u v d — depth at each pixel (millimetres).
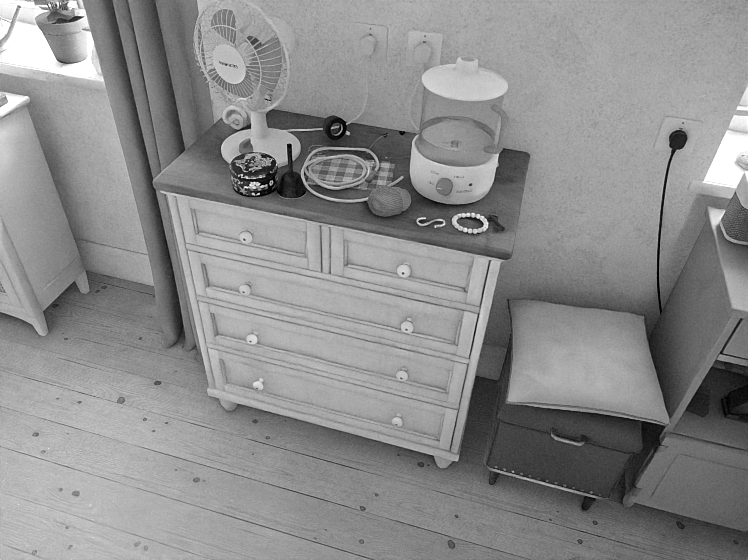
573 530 1624
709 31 1226
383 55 1433
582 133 1428
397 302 1354
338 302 1418
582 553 1577
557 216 1585
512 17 1311
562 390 1374
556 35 1309
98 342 2063
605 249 1607
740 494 1463
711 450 1401
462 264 1241
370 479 1714
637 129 1387
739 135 1607
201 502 1640
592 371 1399
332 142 1463
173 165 1352
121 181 2020
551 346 1454
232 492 1666
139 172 1648
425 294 1316
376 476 1722
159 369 1985
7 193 1784
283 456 1758
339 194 1290
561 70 1352
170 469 1711
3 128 1722
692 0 1200
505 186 1343
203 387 1936
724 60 1251
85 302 2209
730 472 1425
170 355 2033
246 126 1507
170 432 1804
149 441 1777
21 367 1967
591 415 1425
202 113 1562
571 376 1389
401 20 1380
